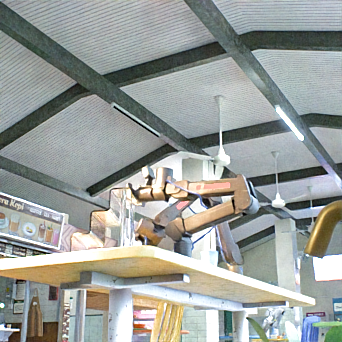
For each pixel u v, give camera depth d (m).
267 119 8.333
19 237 8.535
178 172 10.334
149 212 11.589
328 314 14.323
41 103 7.358
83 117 7.925
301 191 12.001
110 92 6.733
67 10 5.693
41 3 5.576
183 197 1.811
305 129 7.914
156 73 6.576
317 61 6.350
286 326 1.083
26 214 8.704
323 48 5.583
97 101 7.679
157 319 2.740
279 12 5.498
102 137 8.526
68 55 6.067
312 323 5.115
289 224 12.559
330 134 8.845
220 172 7.707
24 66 6.638
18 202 8.565
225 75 7.022
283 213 12.643
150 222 2.143
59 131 8.051
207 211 1.747
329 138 9.062
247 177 11.050
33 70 6.750
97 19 5.847
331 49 5.553
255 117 8.263
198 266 1.673
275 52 6.440
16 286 9.959
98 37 6.177
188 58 6.382
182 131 8.781
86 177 9.490
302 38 5.700
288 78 7.096
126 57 6.596
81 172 9.290
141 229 2.126
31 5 5.600
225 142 8.708
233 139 8.631
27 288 3.506
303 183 11.441
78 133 8.239
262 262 15.688
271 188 11.781
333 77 6.656
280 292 2.359
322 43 5.563
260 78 6.254
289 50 6.281
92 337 10.463
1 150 8.047
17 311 9.760
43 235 9.020
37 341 9.339
